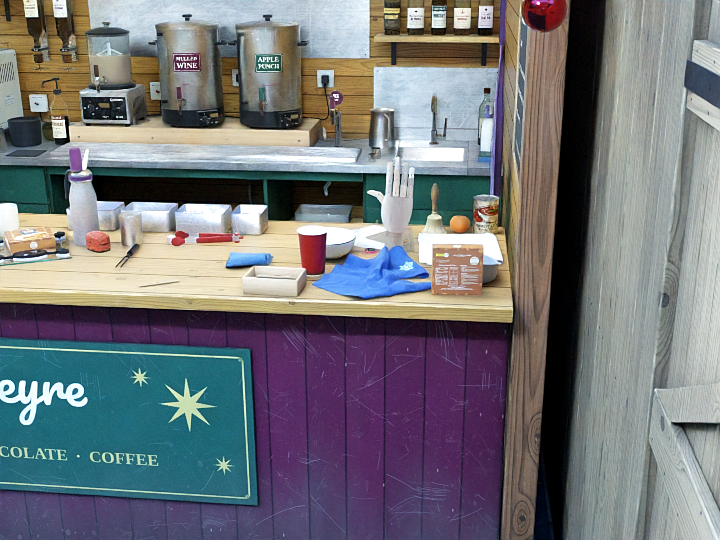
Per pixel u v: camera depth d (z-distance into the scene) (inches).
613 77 81.95
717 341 49.09
